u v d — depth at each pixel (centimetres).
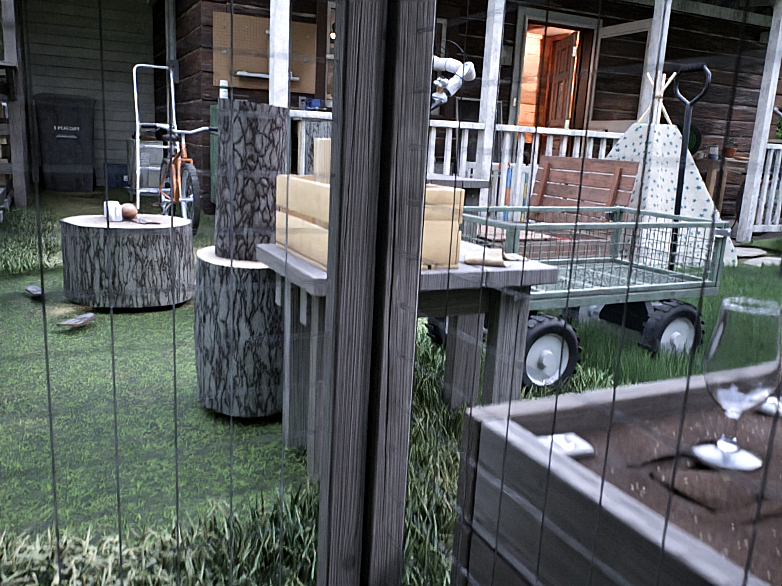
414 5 60.3
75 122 745.1
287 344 157.5
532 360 198.1
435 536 120.7
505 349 160.8
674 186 442.6
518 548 71.3
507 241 185.3
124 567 119.4
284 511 139.9
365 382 67.3
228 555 114.6
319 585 72.5
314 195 139.2
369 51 60.1
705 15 809.1
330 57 627.1
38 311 279.9
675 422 88.1
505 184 490.4
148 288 283.1
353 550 71.1
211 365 178.9
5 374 207.9
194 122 620.8
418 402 179.4
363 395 67.5
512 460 71.5
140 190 609.9
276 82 401.5
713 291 227.4
